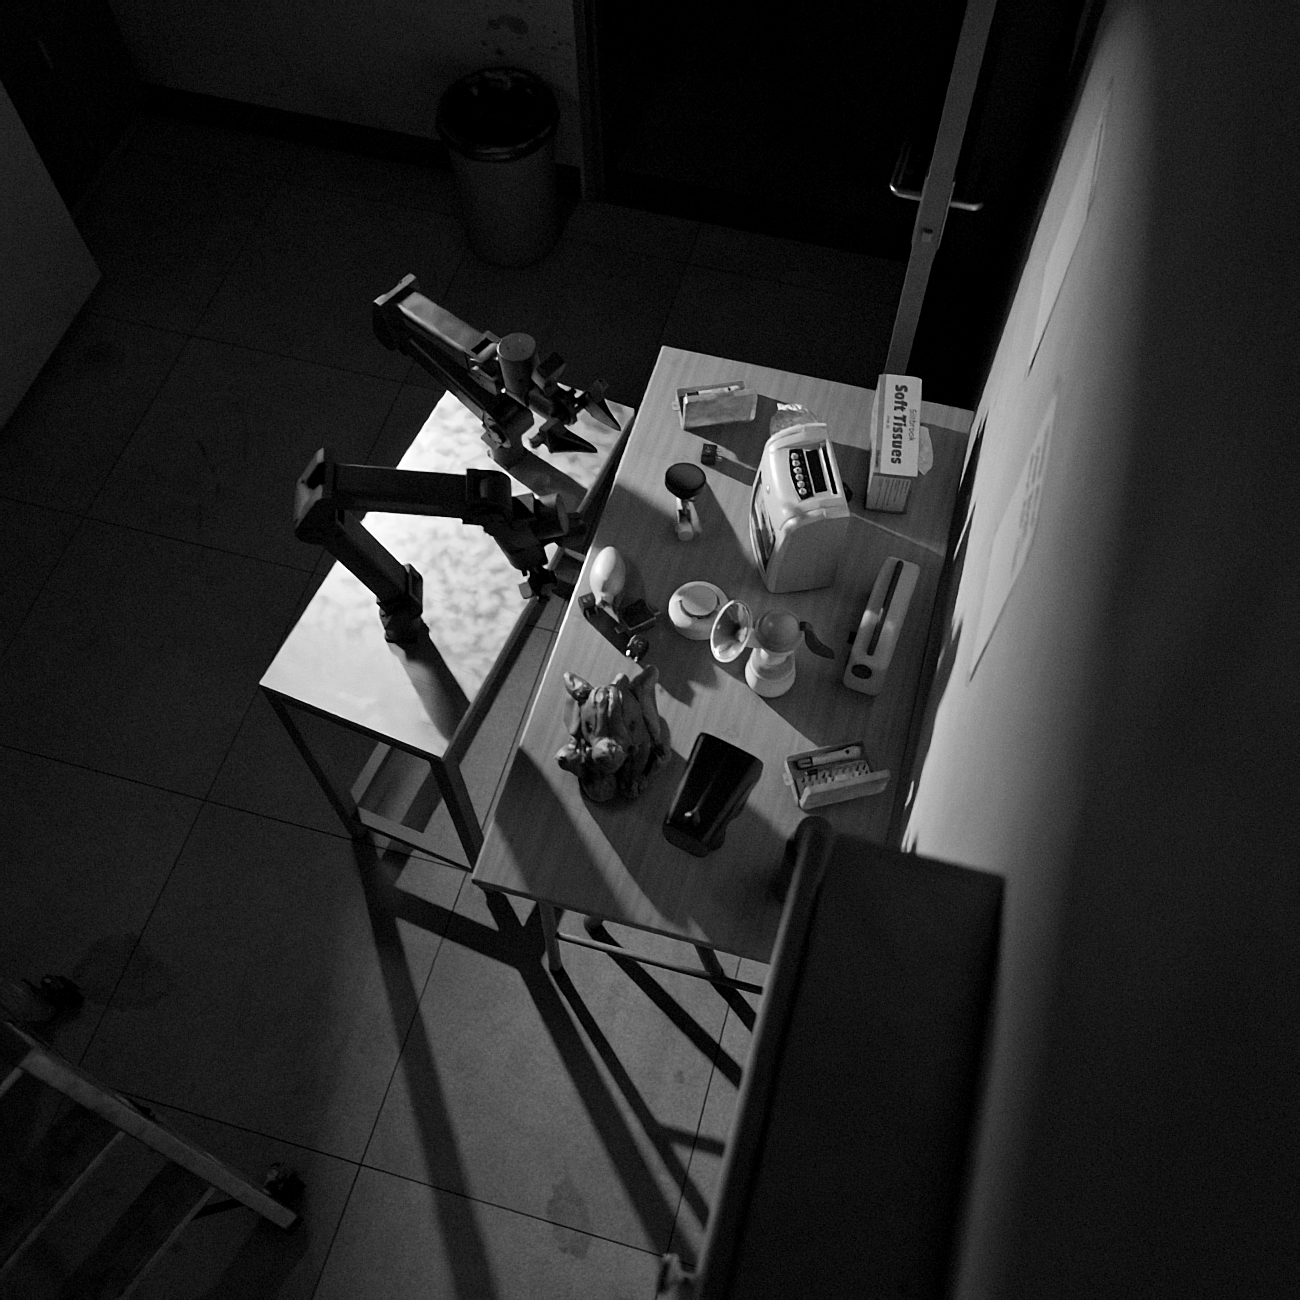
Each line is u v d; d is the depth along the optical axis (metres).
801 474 2.060
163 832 2.756
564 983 2.604
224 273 3.520
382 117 3.594
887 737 2.070
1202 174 0.862
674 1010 2.578
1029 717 1.030
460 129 3.320
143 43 3.598
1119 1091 0.556
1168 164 1.007
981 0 1.831
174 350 3.390
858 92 3.448
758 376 2.422
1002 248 3.080
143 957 2.629
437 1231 2.387
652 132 3.784
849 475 2.314
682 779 1.773
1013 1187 0.704
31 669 2.942
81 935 2.650
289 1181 2.360
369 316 3.446
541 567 2.005
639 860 1.972
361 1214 2.400
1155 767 0.623
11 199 3.048
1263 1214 0.385
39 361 3.285
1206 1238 0.423
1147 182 1.091
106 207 3.638
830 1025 0.909
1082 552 0.971
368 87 3.516
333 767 2.455
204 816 2.773
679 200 3.650
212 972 2.614
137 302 3.470
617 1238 2.381
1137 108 1.268
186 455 3.228
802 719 2.085
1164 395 0.812
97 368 3.361
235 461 3.220
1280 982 0.414
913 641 2.153
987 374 2.525
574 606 2.185
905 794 2.054
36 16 3.212
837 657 2.139
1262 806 0.467
